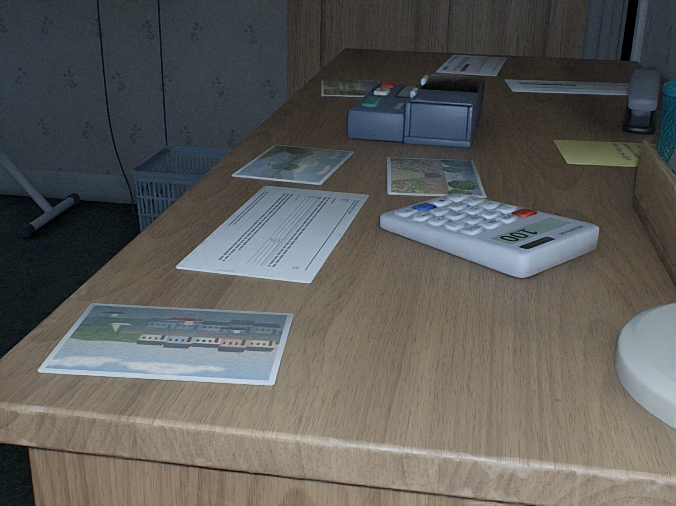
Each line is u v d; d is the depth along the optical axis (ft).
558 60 5.234
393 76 4.569
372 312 1.819
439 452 1.350
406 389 1.523
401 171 2.830
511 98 4.069
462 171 2.846
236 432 1.394
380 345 1.679
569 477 1.322
